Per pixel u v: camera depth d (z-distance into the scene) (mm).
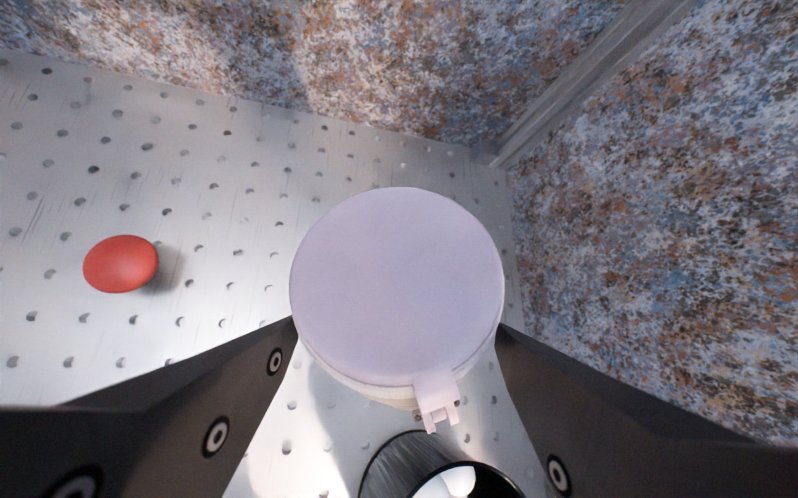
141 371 348
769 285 242
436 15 365
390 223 99
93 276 309
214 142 462
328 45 405
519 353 84
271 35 394
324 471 366
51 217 372
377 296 86
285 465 357
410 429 408
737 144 270
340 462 374
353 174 512
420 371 74
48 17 378
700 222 290
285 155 488
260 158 474
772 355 236
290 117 514
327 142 518
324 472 366
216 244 415
